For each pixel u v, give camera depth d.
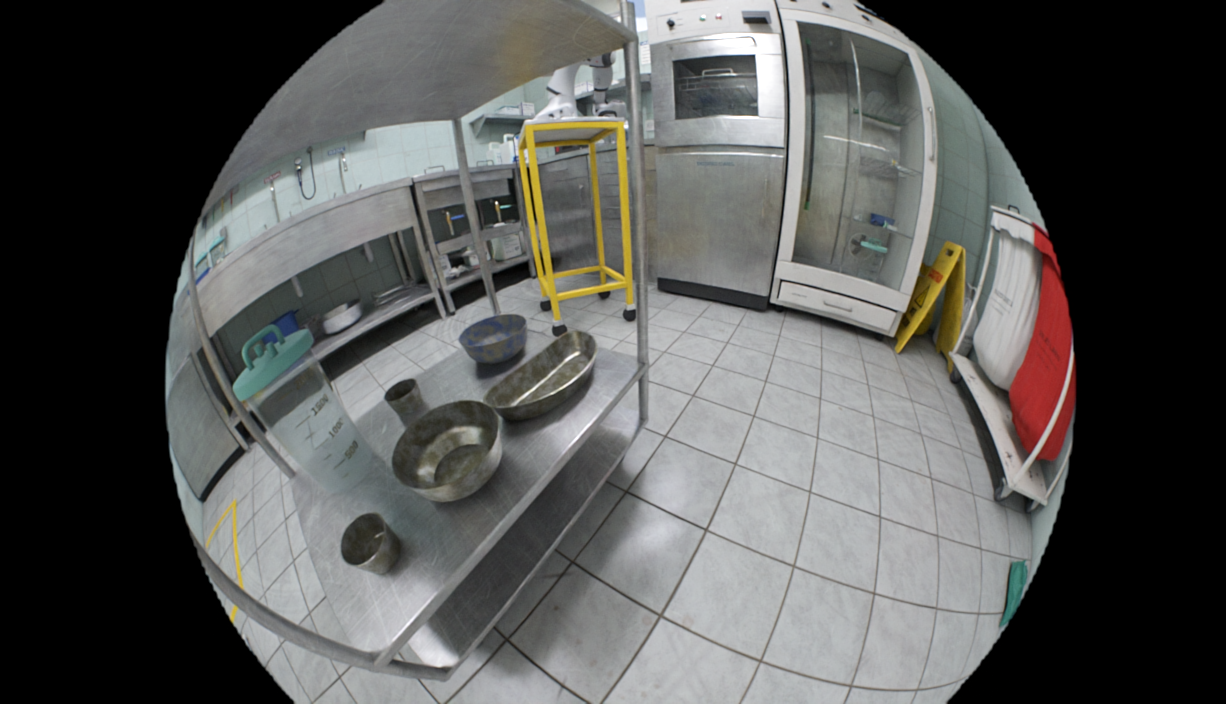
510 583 0.356
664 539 0.546
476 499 0.314
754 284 1.328
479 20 0.114
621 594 0.464
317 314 1.204
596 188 1.264
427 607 0.206
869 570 0.409
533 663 0.357
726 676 0.321
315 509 0.275
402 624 0.185
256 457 0.687
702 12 0.575
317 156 0.831
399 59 0.126
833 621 0.353
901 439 0.665
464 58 0.184
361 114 0.206
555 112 0.823
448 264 1.808
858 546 0.458
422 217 1.261
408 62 0.141
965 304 0.863
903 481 0.554
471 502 0.310
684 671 0.339
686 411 0.852
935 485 0.513
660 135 1.112
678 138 1.082
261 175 0.520
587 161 1.484
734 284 1.388
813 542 0.492
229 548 0.298
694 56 0.770
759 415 0.815
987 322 0.564
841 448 0.679
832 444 0.695
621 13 0.181
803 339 1.174
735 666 0.332
